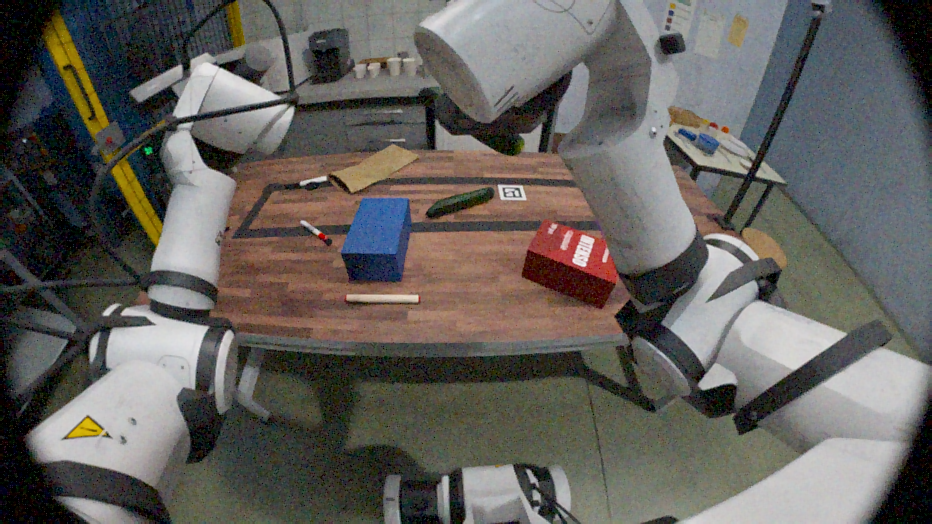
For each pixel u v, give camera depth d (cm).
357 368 128.9
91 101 58.9
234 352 24.0
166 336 18.0
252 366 101.7
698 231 19.7
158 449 11.0
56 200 126.0
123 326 15.7
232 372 23.3
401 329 55.7
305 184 86.4
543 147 157.2
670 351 19.7
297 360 128.5
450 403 120.4
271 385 118.0
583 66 168.8
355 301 58.6
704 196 95.2
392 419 114.0
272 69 119.1
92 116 57.8
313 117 133.8
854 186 177.0
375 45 158.7
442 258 68.7
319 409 113.6
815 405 10.8
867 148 156.3
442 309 59.3
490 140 38.6
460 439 109.9
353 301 58.6
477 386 126.2
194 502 73.8
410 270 65.9
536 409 119.2
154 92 23.0
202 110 21.8
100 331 14.3
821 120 206.0
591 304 60.6
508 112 20.9
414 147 148.4
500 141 37.6
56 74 79.1
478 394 123.7
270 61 26.6
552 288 63.2
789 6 202.1
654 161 16.4
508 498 44.7
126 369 13.7
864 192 165.9
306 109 130.5
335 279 63.2
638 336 22.0
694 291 21.0
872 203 158.0
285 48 25.5
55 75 79.0
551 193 88.6
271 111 26.9
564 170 98.8
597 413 117.1
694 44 148.5
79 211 135.9
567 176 96.1
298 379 122.0
